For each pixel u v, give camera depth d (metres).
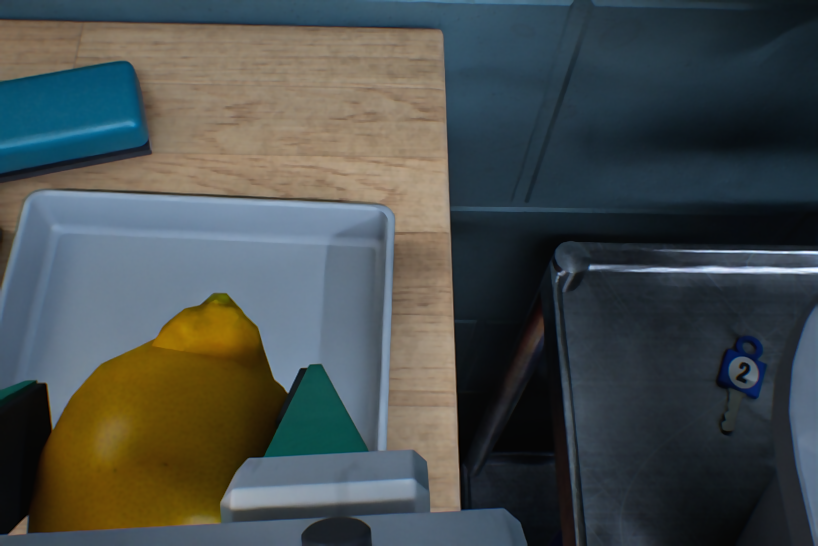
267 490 0.090
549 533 1.069
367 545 0.074
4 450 0.148
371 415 0.373
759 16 0.483
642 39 0.500
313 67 0.467
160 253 0.406
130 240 0.409
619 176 0.631
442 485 0.367
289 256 0.408
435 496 0.365
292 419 0.128
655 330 0.588
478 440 0.964
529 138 0.588
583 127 0.577
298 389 0.147
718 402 0.567
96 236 0.409
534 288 0.803
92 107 0.416
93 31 0.473
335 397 0.140
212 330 0.158
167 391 0.147
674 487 0.540
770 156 0.608
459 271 0.771
